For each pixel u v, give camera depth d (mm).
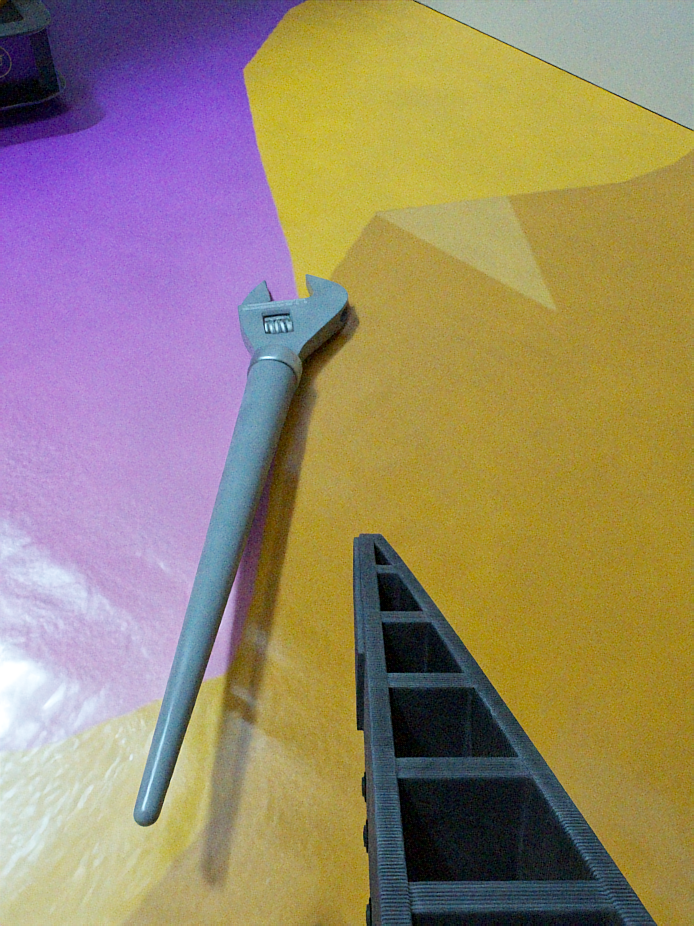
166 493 317
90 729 255
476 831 81
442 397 362
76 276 397
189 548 301
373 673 96
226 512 277
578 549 314
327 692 269
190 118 503
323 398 356
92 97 510
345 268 417
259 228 434
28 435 330
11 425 333
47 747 251
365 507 320
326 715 264
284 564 300
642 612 298
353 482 327
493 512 323
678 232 462
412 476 332
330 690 270
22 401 342
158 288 396
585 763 260
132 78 530
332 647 280
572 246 445
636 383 378
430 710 95
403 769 79
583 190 484
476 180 482
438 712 95
